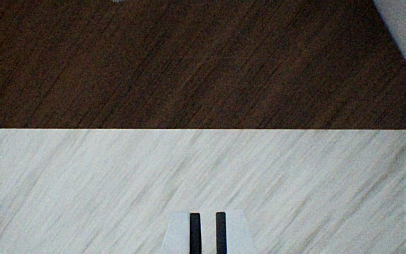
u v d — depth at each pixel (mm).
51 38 389
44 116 423
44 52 393
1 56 383
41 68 400
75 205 882
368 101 549
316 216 726
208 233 789
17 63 391
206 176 789
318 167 725
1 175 944
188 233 227
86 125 442
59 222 895
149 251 828
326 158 720
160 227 820
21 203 927
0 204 945
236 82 474
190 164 799
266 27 453
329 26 476
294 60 484
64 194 891
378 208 694
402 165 683
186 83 455
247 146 764
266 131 753
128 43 414
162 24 416
